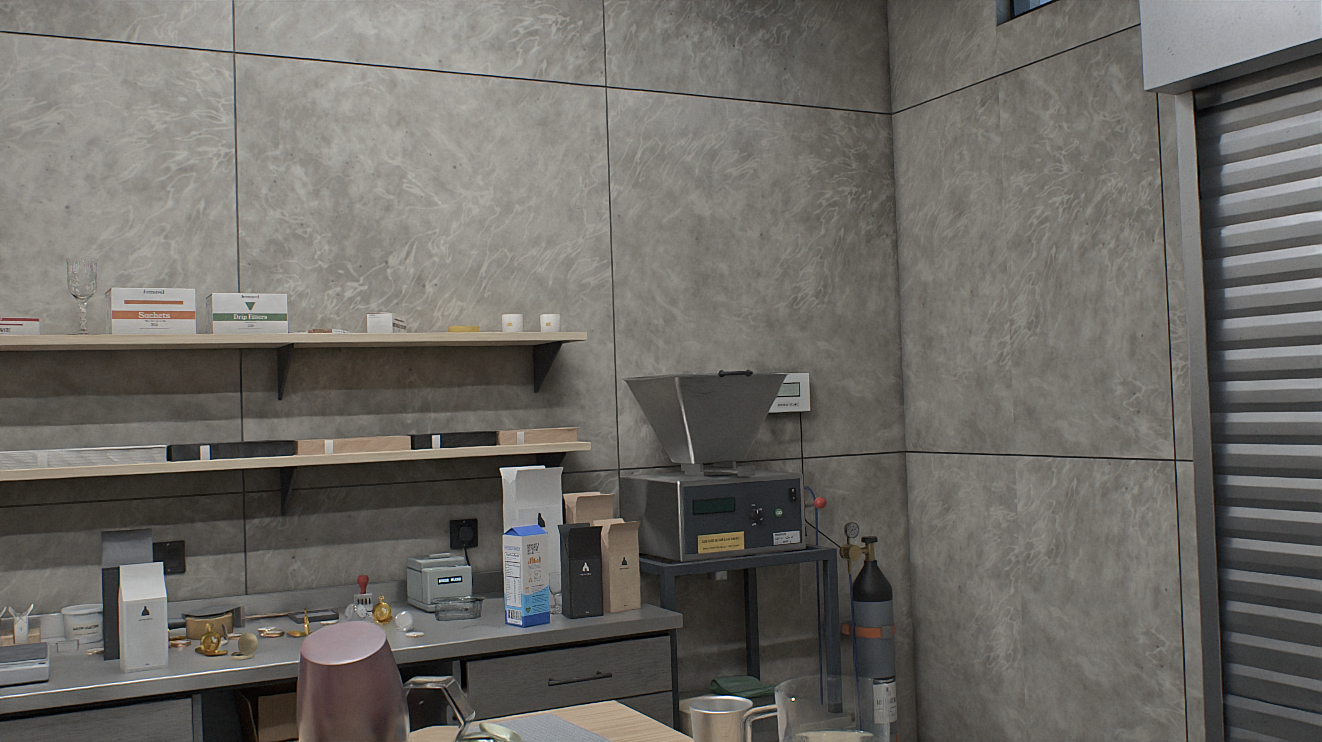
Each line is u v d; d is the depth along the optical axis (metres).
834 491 4.183
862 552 4.051
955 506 4.096
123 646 2.614
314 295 3.414
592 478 3.775
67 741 2.491
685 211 3.966
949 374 4.113
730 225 4.041
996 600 3.925
